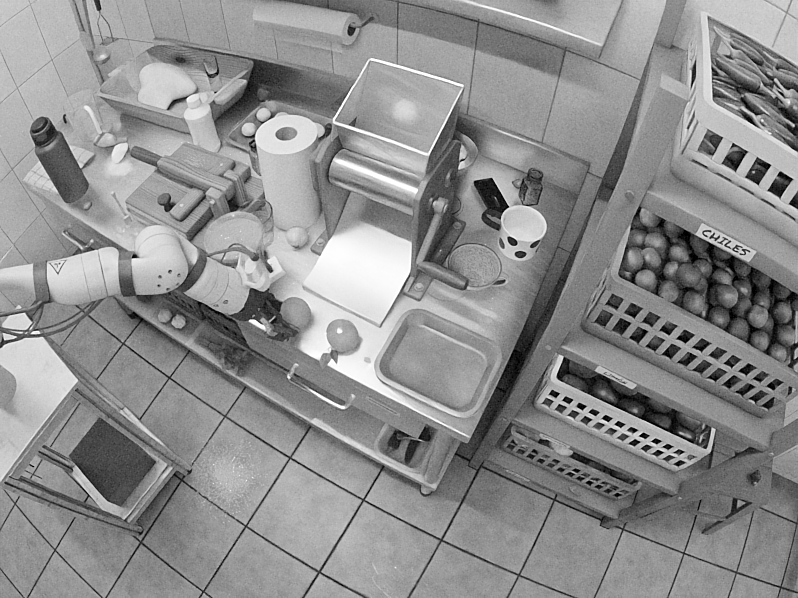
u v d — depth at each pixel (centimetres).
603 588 142.9
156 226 68.2
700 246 78.7
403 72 84.0
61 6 147.0
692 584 139.3
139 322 199.5
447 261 100.0
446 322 96.5
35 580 135.9
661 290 77.9
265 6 109.8
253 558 150.8
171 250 65.8
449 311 100.6
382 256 102.3
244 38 133.6
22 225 182.0
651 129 47.0
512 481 166.1
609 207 58.6
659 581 141.8
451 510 161.1
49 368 99.2
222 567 148.3
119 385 183.6
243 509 160.1
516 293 102.9
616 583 143.4
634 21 78.1
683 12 70.4
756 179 50.5
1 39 129.0
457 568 150.0
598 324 85.8
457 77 112.2
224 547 152.3
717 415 79.0
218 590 143.7
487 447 145.5
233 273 79.2
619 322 89.4
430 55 110.7
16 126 157.1
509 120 114.6
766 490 118.1
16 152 163.0
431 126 86.0
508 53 99.9
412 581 147.8
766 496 117.0
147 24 146.4
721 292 73.3
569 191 119.0
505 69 103.7
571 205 116.4
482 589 145.7
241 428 176.2
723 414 79.0
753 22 62.5
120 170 124.6
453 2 68.2
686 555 145.9
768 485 118.9
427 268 89.5
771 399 77.3
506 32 95.8
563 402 113.4
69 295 58.7
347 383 97.9
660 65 70.8
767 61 60.8
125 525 140.0
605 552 150.1
